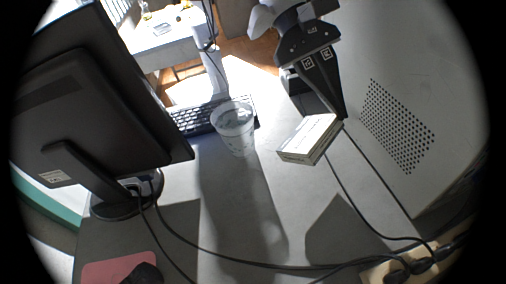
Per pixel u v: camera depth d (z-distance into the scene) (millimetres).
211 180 488
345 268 327
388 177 388
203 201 455
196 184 487
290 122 567
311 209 405
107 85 268
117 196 450
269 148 521
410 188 332
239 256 370
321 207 404
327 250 351
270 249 369
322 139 351
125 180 508
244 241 386
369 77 358
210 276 354
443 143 246
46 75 229
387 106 336
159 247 402
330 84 358
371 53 332
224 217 424
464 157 217
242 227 404
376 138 392
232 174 489
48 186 426
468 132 204
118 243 419
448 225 292
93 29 225
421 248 293
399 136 328
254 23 317
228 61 1229
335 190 421
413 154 307
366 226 365
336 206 400
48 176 395
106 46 245
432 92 242
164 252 393
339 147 488
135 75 286
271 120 585
